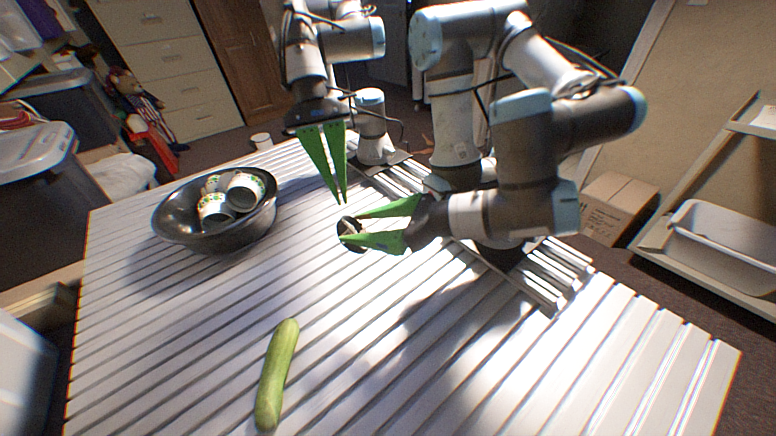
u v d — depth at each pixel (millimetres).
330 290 583
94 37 2670
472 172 447
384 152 859
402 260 637
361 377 453
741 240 1392
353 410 419
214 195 662
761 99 1190
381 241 373
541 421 393
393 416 418
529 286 526
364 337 502
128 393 458
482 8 372
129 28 2511
